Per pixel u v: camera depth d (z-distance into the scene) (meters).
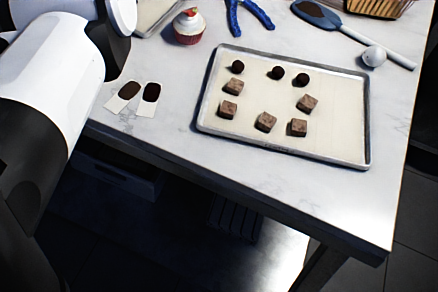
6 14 0.461
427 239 1.658
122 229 1.393
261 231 1.418
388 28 1.005
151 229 1.399
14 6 0.459
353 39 0.978
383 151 0.809
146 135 0.794
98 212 1.421
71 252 1.540
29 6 0.457
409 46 0.975
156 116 0.820
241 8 1.017
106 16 0.447
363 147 0.806
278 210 0.759
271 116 0.813
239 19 0.994
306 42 0.963
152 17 0.973
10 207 0.279
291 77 0.894
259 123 0.807
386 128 0.839
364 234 0.714
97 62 0.433
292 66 0.912
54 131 0.335
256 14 1.007
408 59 0.951
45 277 0.301
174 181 1.500
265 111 0.838
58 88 0.362
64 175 1.490
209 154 0.779
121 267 1.520
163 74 0.882
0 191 0.274
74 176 1.490
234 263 1.355
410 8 1.050
